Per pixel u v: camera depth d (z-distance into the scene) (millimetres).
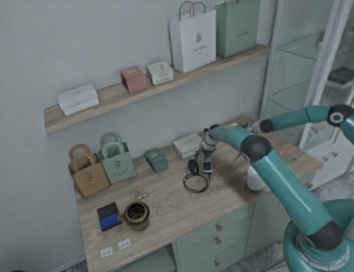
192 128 1560
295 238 870
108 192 1336
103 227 1148
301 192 675
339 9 981
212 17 1029
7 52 944
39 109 1121
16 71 994
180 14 1107
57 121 998
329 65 1136
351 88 1328
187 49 1057
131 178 1386
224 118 1617
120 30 1052
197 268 1411
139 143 1467
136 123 1373
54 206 1508
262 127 1108
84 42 1026
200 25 1022
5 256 1604
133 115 1334
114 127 1334
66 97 1026
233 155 1365
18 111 1091
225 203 1131
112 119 1300
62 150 1295
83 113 1007
